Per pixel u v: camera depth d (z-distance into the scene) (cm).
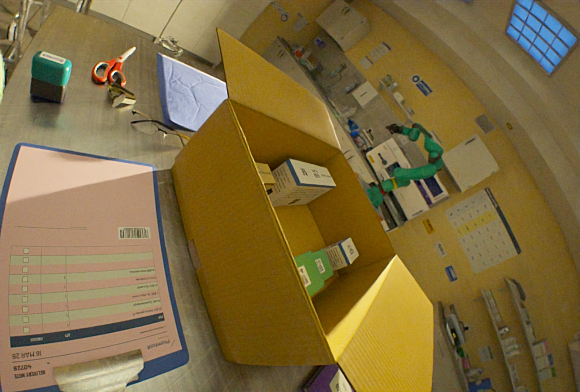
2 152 18.8
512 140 158.9
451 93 208.9
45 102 26.2
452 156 186.7
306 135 47.6
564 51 71.0
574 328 88.9
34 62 20.9
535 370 101.5
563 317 101.4
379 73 271.4
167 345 22.9
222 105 29.4
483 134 184.8
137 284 24.8
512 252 154.6
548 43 81.2
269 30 313.0
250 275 23.8
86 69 35.2
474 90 183.9
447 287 196.8
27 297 15.0
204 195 30.4
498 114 162.1
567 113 90.8
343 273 60.6
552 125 106.1
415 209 207.0
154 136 40.7
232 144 27.3
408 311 32.8
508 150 165.7
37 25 110.7
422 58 231.3
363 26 266.4
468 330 170.1
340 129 248.7
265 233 22.9
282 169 50.0
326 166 67.1
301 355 18.6
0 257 14.5
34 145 22.5
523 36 100.7
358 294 34.8
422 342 28.0
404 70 248.0
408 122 244.2
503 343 134.3
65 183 24.0
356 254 54.8
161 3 180.2
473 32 144.0
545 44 84.8
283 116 40.8
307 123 49.5
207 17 216.8
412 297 38.5
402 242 239.8
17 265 15.6
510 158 164.1
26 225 18.1
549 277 122.2
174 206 36.1
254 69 38.9
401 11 216.8
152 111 43.6
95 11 160.6
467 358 154.1
